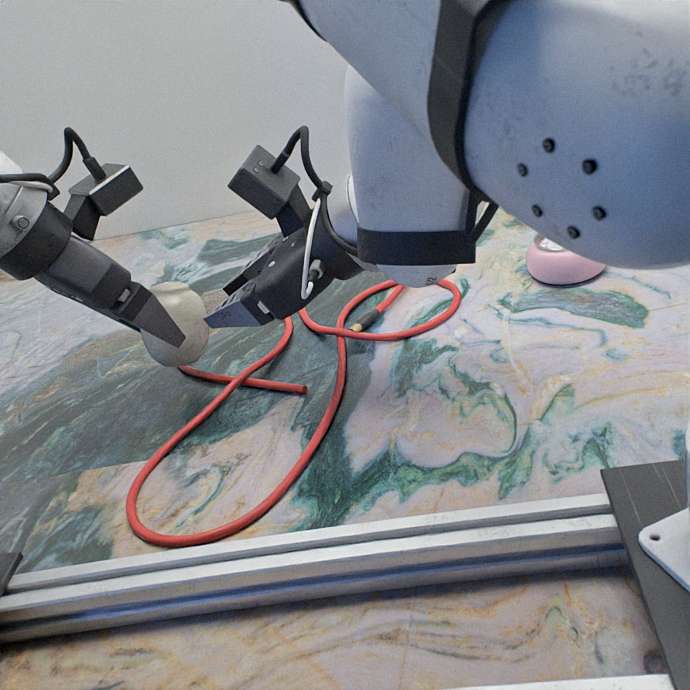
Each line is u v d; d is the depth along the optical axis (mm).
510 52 245
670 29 227
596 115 229
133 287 657
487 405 638
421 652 459
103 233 1186
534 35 240
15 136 1121
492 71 251
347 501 579
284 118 1086
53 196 650
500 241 887
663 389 609
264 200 618
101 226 1181
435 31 267
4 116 1109
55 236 634
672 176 225
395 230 531
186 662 492
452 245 529
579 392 627
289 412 693
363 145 499
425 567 493
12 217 604
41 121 1109
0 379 871
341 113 1079
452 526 495
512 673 436
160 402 756
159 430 715
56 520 639
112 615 523
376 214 527
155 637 514
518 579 487
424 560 485
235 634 500
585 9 234
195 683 477
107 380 816
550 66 236
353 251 598
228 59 1053
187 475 649
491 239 897
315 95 1069
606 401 611
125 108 1093
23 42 1059
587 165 233
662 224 233
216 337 844
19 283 1106
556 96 236
